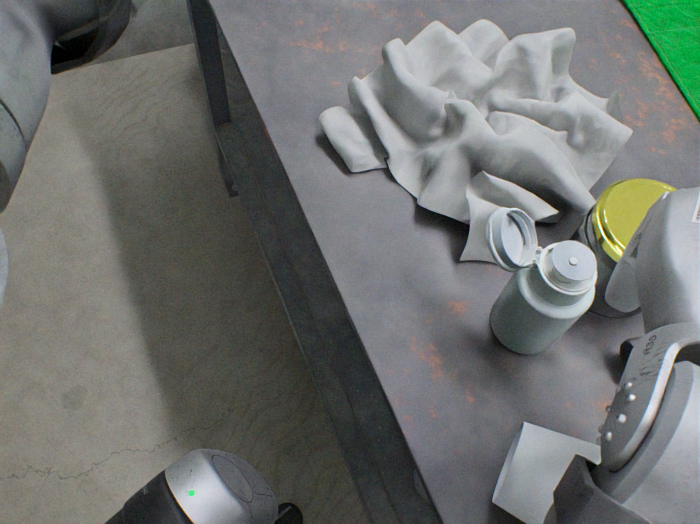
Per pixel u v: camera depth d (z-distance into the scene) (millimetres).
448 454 442
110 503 1136
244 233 1439
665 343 215
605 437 205
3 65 196
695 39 679
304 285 1136
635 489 188
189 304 1341
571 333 497
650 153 598
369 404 1038
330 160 561
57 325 1293
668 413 188
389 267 512
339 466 1203
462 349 482
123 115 1578
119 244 1397
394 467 991
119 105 1592
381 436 1014
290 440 1219
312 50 627
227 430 1218
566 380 477
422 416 453
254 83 598
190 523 489
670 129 616
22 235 1388
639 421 195
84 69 1642
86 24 260
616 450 200
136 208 1447
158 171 1503
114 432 1198
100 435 1193
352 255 514
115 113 1579
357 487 989
